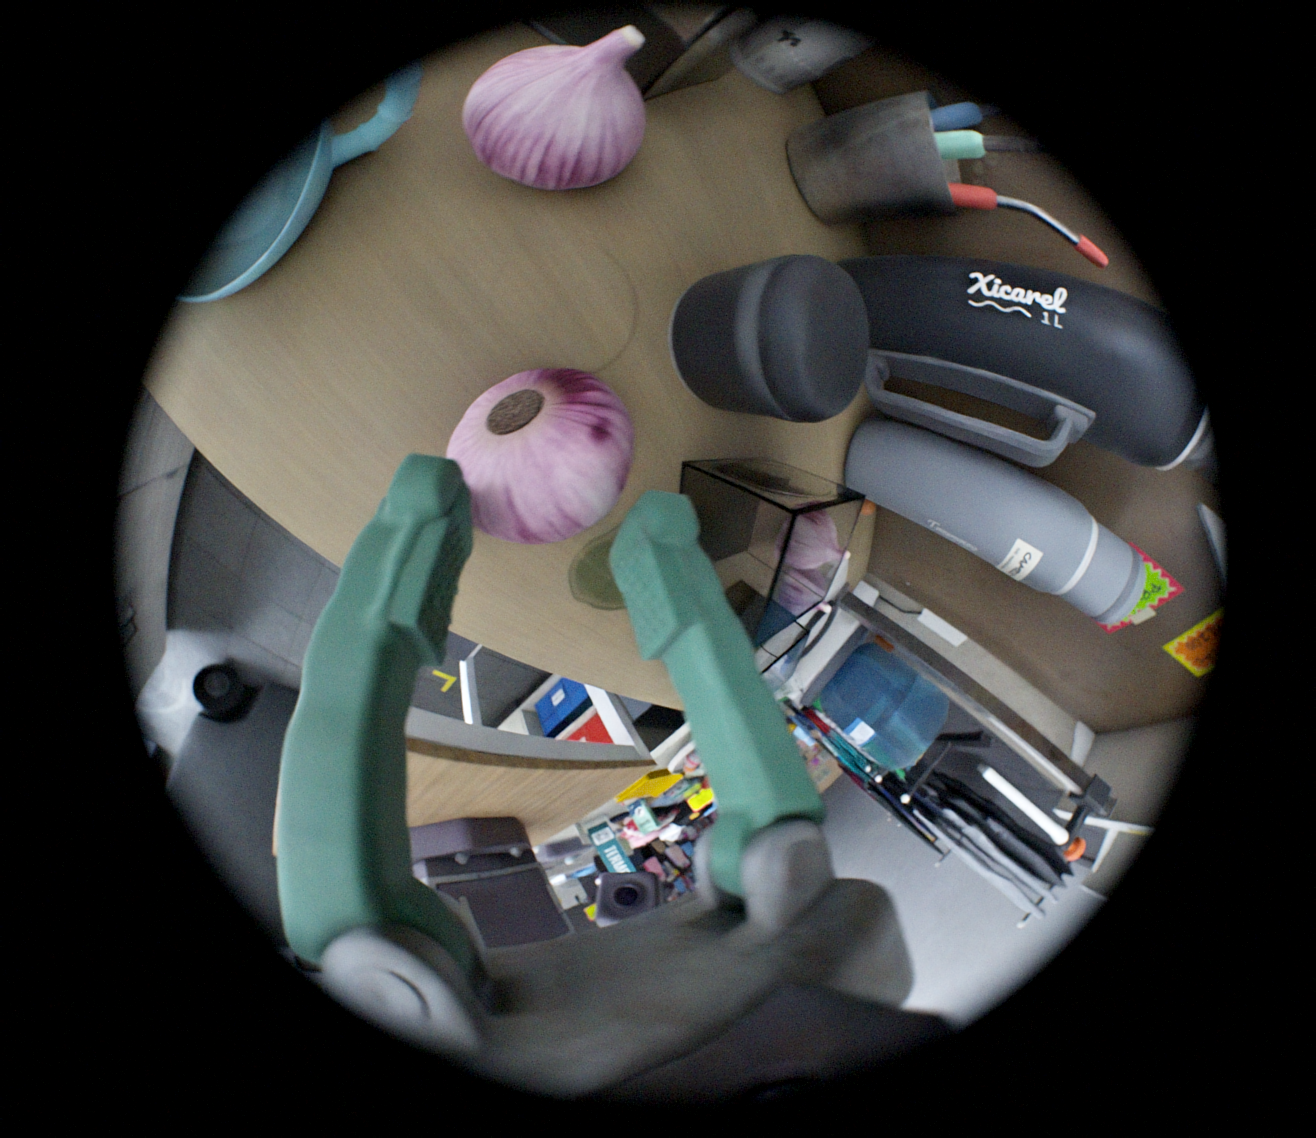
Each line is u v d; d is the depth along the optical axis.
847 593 0.409
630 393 0.119
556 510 0.069
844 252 0.128
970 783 0.725
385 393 0.064
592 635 0.180
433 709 1.065
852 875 1.654
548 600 0.149
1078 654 0.145
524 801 0.282
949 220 0.064
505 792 0.247
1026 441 0.074
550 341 0.089
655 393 0.125
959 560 0.306
